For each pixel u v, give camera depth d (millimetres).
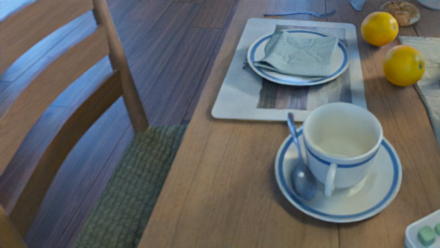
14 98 566
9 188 1222
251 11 817
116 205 727
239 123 518
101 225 690
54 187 1239
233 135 498
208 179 435
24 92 584
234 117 520
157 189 762
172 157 844
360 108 461
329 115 467
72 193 1226
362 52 709
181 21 2278
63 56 676
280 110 541
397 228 402
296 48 669
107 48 796
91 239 667
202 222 389
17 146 566
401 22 805
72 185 1251
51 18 659
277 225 393
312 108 551
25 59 1821
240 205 410
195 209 401
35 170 586
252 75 608
